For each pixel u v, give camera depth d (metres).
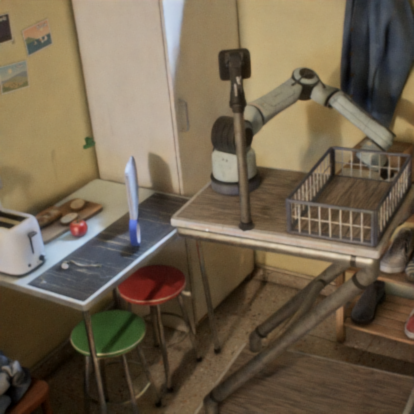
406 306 3.577
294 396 3.041
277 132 3.638
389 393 3.011
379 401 2.976
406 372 3.328
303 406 2.987
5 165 3.092
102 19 3.181
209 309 3.440
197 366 3.480
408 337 3.366
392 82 3.165
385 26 2.998
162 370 3.476
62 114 3.316
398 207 2.552
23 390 2.700
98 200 3.339
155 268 3.373
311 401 3.008
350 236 2.403
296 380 3.123
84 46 3.293
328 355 3.472
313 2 3.273
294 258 3.900
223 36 3.403
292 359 3.241
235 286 3.899
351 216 2.350
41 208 3.307
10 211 2.902
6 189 3.119
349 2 3.038
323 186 2.725
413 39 3.075
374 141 2.821
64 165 3.381
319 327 3.658
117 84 3.286
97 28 3.215
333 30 3.279
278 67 3.491
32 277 2.825
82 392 3.390
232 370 3.211
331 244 2.399
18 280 2.815
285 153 3.664
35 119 3.187
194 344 3.460
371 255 2.353
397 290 3.660
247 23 3.479
